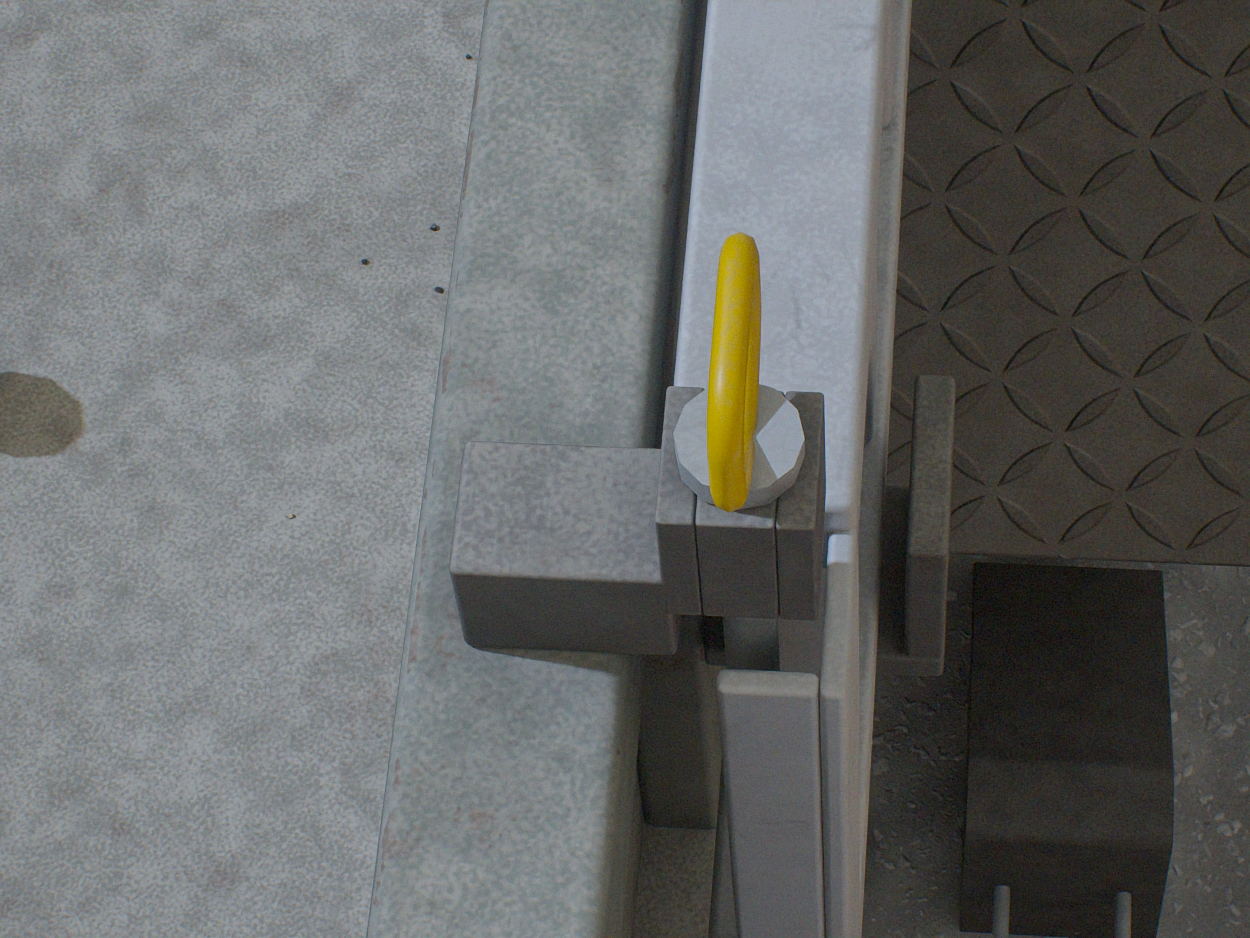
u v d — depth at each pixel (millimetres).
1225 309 1353
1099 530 1404
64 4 1385
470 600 742
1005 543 1411
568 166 823
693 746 1139
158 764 1219
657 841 1194
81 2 1385
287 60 1365
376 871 741
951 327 1369
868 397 1041
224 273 1318
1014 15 1306
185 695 1232
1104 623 1851
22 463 1282
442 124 1346
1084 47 1309
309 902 1190
